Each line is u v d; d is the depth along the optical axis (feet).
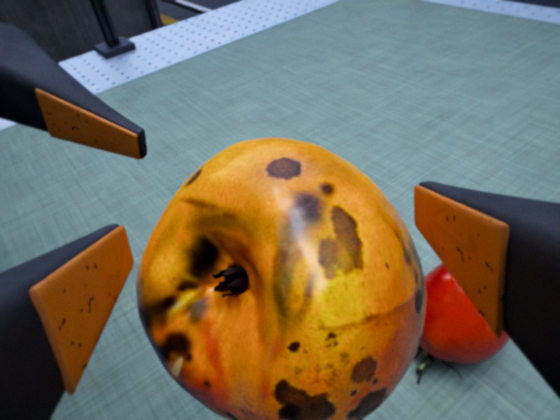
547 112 1.437
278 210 0.283
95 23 7.798
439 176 1.251
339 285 0.258
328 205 0.285
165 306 0.336
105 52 2.415
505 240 0.207
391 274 0.281
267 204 0.289
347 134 1.491
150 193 1.371
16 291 0.204
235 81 1.959
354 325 0.258
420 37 2.079
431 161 1.311
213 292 0.342
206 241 0.331
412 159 1.332
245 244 0.299
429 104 1.577
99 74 2.263
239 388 0.297
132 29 8.239
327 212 0.282
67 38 7.641
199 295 0.341
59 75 0.484
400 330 0.279
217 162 0.340
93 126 0.471
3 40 0.497
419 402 0.771
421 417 0.751
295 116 1.636
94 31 7.852
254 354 0.288
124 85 2.091
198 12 6.567
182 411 0.813
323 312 0.253
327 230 0.274
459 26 2.124
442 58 1.865
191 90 1.944
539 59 1.741
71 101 0.466
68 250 0.262
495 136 1.369
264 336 0.277
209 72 2.080
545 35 1.912
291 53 2.133
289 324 0.256
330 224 0.277
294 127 1.574
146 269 0.340
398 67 1.852
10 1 6.893
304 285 0.257
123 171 1.492
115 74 2.233
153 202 1.332
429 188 0.309
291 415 0.266
